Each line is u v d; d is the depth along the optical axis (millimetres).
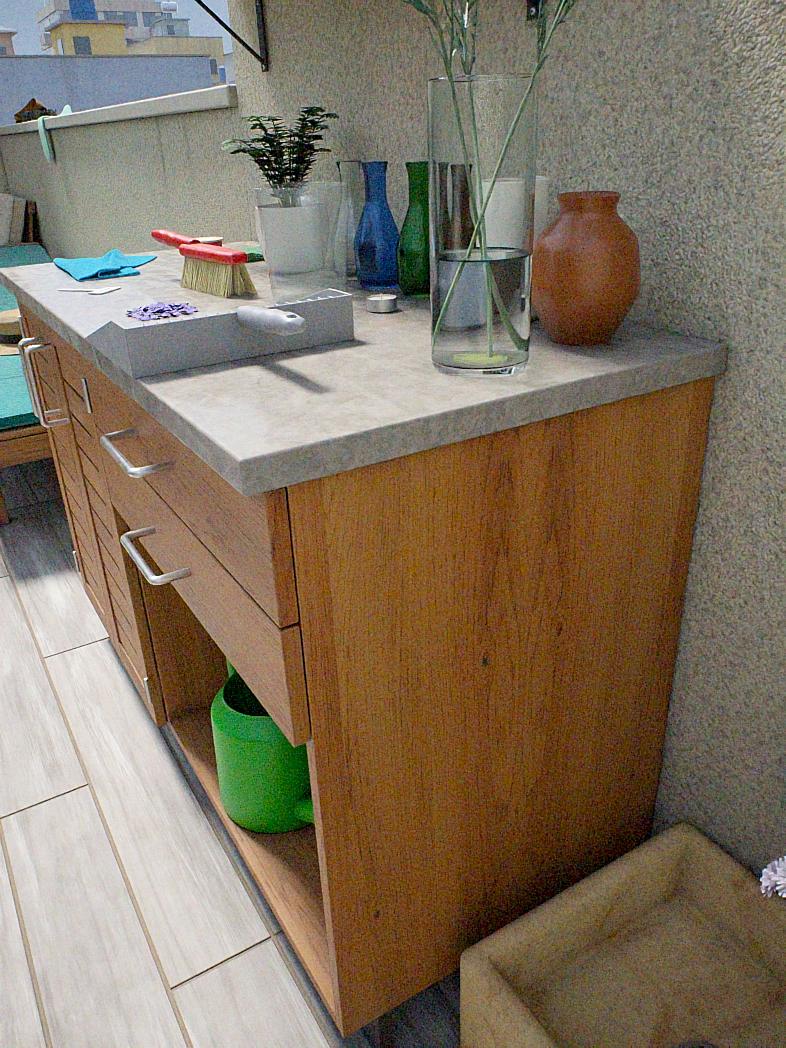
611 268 772
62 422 1377
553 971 952
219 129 1779
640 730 1001
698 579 929
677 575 923
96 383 1074
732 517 865
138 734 1533
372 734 762
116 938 1143
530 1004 927
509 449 721
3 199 4034
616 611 888
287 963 1100
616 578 867
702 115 774
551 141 949
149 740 1517
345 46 1269
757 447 817
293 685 691
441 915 925
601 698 933
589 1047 881
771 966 937
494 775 881
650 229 861
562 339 827
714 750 976
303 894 1068
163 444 842
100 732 1543
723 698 942
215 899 1194
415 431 646
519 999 835
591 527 817
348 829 792
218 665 1410
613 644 908
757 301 775
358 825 797
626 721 978
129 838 1306
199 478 755
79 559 1766
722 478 864
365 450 628
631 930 1006
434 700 789
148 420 872
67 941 1141
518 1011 819
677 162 811
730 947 980
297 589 658
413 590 723
